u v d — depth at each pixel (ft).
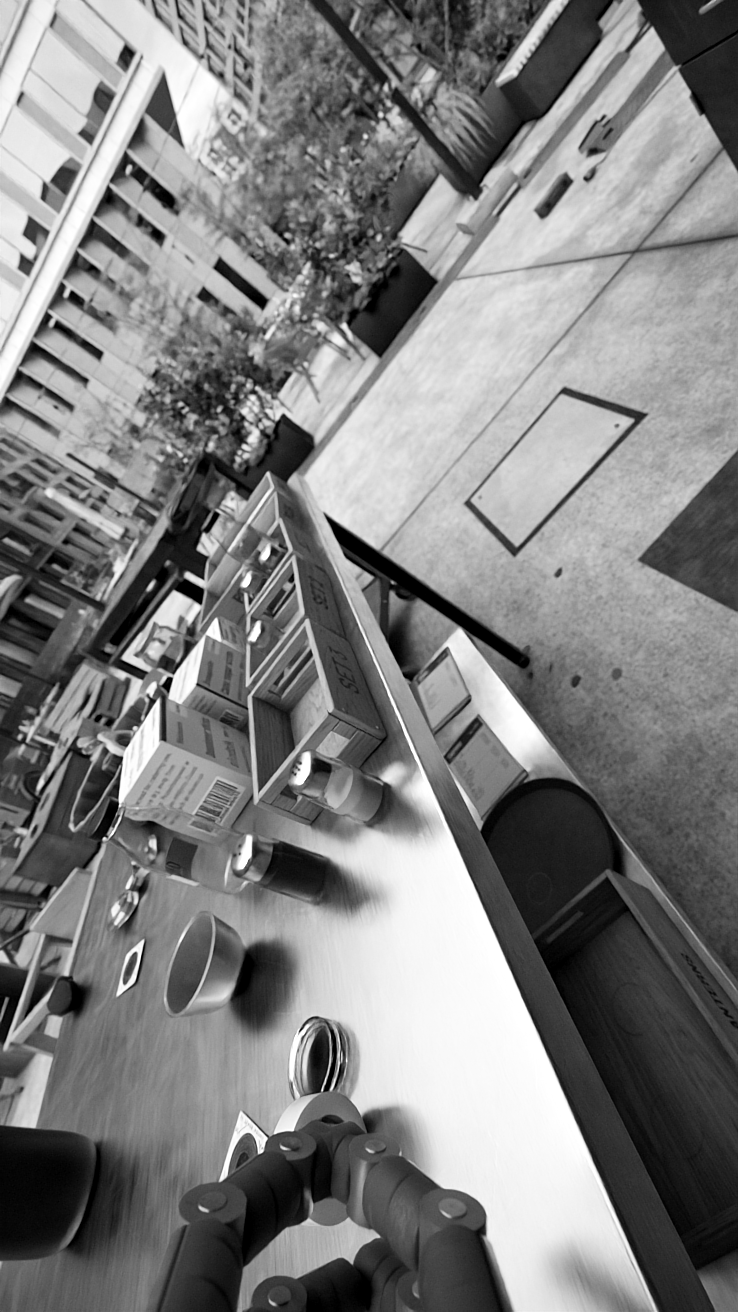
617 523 5.694
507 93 16.198
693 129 8.408
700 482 5.100
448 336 13.033
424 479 10.146
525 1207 0.819
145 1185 1.573
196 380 17.801
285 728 2.162
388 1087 1.100
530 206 12.820
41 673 38.449
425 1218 0.569
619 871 3.118
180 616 21.689
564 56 14.816
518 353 9.533
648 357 6.606
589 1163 0.784
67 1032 2.615
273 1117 1.307
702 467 5.165
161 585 6.357
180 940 1.750
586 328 8.099
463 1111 0.959
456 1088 0.989
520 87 15.211
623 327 7.339
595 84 12.798
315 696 2.158
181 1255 0.506
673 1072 2.480
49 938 6.384
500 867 3.736
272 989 1.541
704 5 3.280
